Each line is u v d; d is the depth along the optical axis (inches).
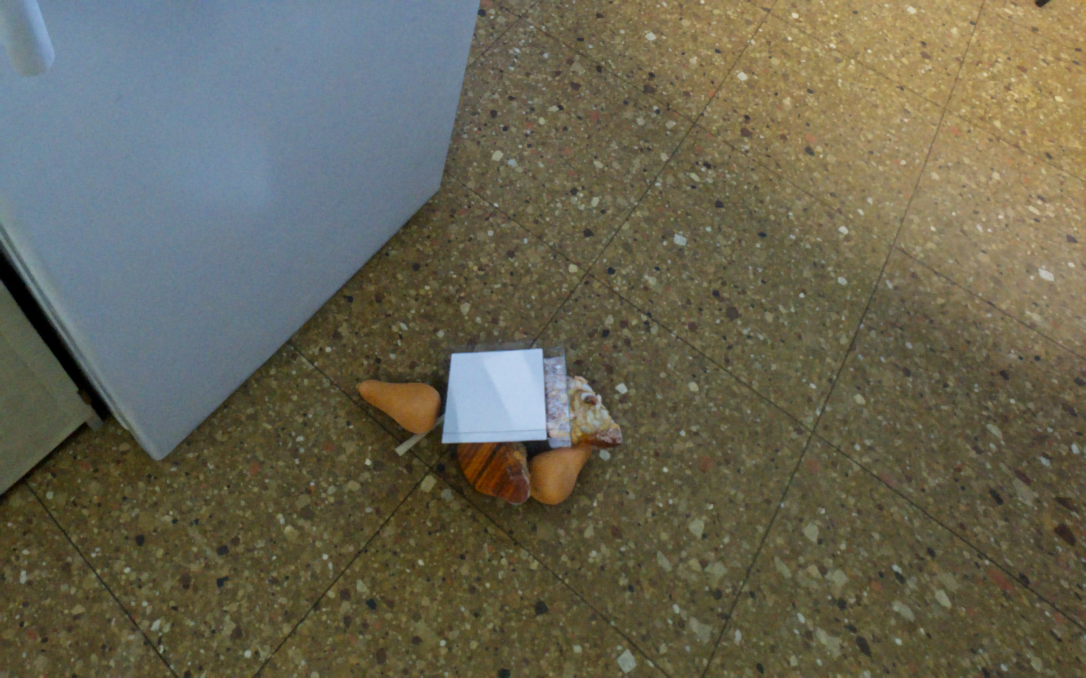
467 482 39.38
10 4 13.43
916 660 33.65
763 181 52.49
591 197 51.85
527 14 63.76
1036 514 37.75
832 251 48.53
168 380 33.42
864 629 34.34
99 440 40.65
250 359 40.10
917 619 34.65
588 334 45.15
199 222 27.99
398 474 39.72
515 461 36.80
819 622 34.49
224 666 33.41
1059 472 39.11
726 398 42.13
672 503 38.31
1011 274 47.05
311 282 40.79
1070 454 39.73
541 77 59.16
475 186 52.52
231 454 40.37
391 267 48.39
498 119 56.42
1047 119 56.04
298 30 26.32
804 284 46.96
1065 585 35.83
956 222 49.81
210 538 37.34
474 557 36.77
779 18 63.70
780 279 47.26
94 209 22.67
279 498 38.81
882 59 60.47
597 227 50.25
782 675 33.15
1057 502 38.15
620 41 61.76
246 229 31.29
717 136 55.25
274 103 27.65
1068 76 59.17
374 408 42.25
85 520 37.72
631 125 56.01
